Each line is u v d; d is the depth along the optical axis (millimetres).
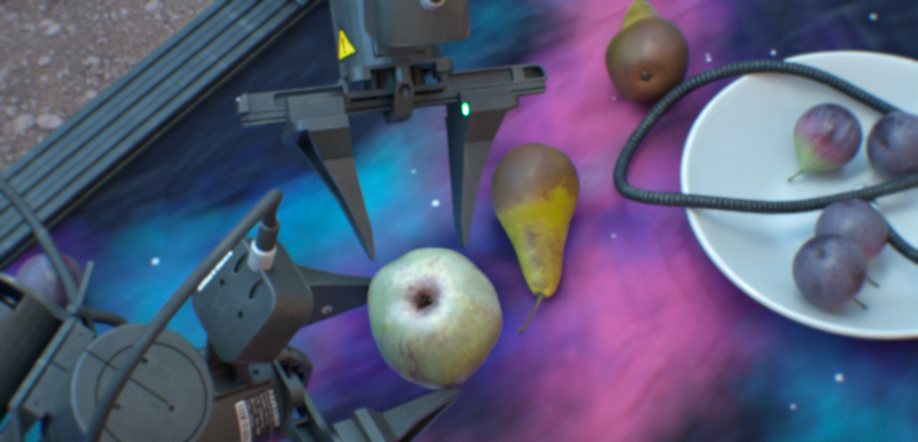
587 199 1117
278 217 1111
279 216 1111
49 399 619
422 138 1153
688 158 1070
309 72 1193
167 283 1078
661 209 1111
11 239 1077
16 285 653
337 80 1188
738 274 1015
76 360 609
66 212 1107
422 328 730
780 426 1005
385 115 783
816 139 1078
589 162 1137
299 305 643
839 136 1073
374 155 1144
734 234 1059
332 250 1093
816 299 1000
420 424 745
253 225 597
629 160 1119
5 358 643
